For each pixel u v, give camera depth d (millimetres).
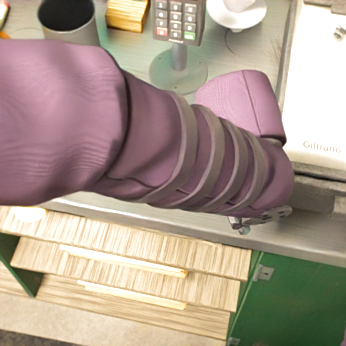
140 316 1546
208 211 388
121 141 254
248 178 387
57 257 1333
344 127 722
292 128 730
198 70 954
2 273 1615
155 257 1079
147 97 283
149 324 1546
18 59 225
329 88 741
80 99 236
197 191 338
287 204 800
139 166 281
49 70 230
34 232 1108
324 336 1193
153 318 1543
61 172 239
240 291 1227
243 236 800
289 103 740
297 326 1171
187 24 820
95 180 261
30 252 1340
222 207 387
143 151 276
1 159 213
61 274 1311
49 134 226
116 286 1296
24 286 1475
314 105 736
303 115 729
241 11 971
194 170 324
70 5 937
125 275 1309
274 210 448
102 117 245
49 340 1616
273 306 1085
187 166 311
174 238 1099
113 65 259
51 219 1123
